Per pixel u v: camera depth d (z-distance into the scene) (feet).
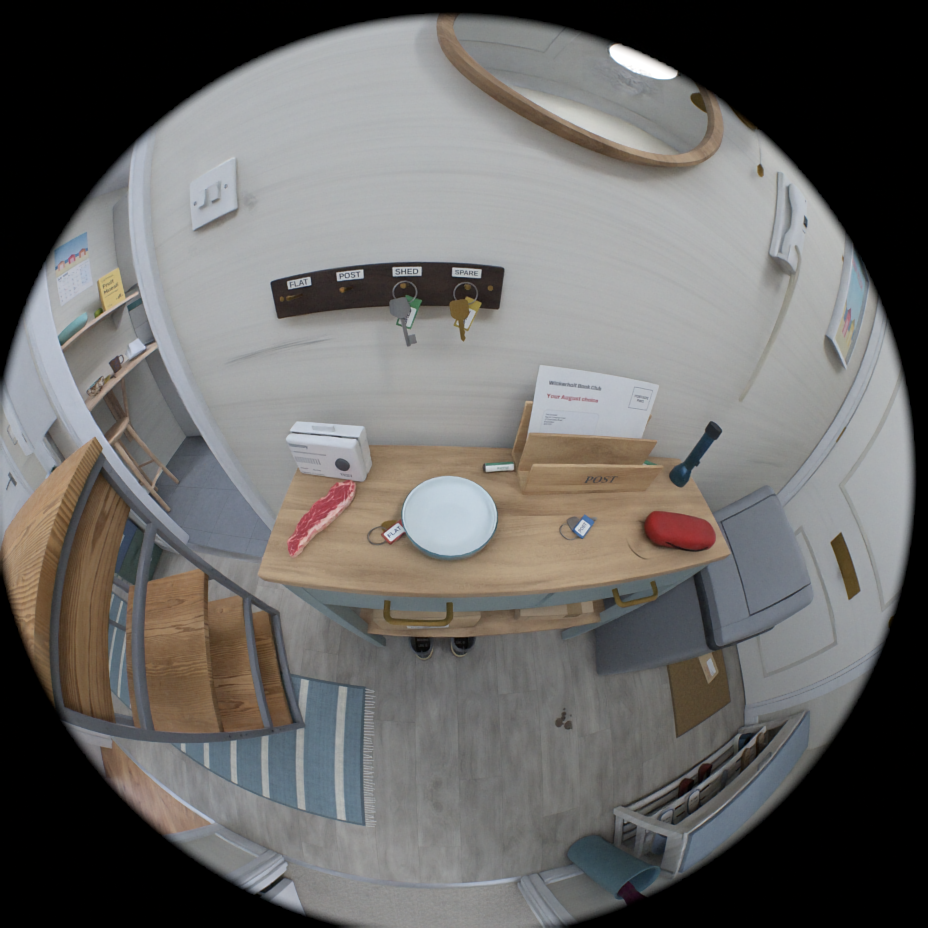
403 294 0.928
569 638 3.034
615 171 0.483
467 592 1.006
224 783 1.074
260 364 1.131
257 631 2.637
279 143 0.343
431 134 0.446
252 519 3.966
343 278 0.847
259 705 1.635
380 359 1.191
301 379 1.232
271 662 2.415
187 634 1.400
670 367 1.163
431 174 0.585
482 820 1.436
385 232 0.758
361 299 0.928
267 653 2.479
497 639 3.100
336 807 1.383
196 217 0.446
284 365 1.158
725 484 2.024
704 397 1.281
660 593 1.603
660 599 2.027
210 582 3.095
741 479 1.972
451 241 0.803
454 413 1.447
